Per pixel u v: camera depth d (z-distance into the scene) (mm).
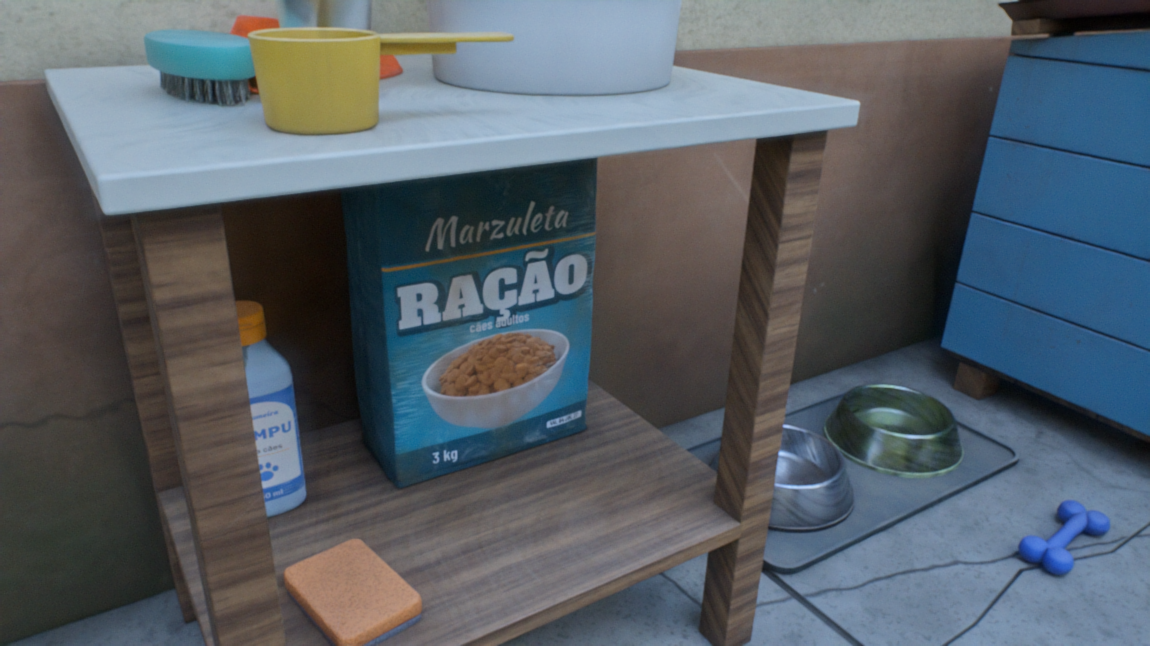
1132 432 1197
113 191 394
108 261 722
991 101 1441
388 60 728
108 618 893
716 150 1138
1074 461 1228
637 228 1112
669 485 853
